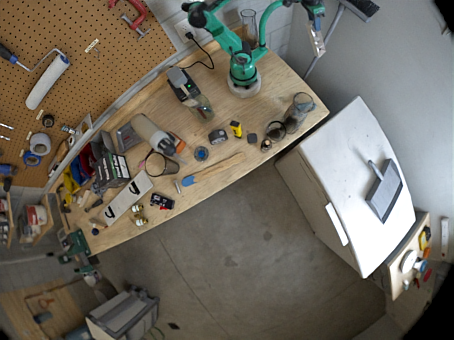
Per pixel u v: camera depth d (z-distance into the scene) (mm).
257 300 1178
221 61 733
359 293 808
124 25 412
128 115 825
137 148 767
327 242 857
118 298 1129
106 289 1486
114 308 949
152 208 689
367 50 418
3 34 124
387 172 458
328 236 784
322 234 910
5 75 219
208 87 723
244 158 619
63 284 1299
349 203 509
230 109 676
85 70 464
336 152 567
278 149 596
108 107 695
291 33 858
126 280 1586
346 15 392
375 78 466
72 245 705
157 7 428
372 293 720
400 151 470
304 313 977
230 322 1171
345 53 566
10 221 486
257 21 686
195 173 666
